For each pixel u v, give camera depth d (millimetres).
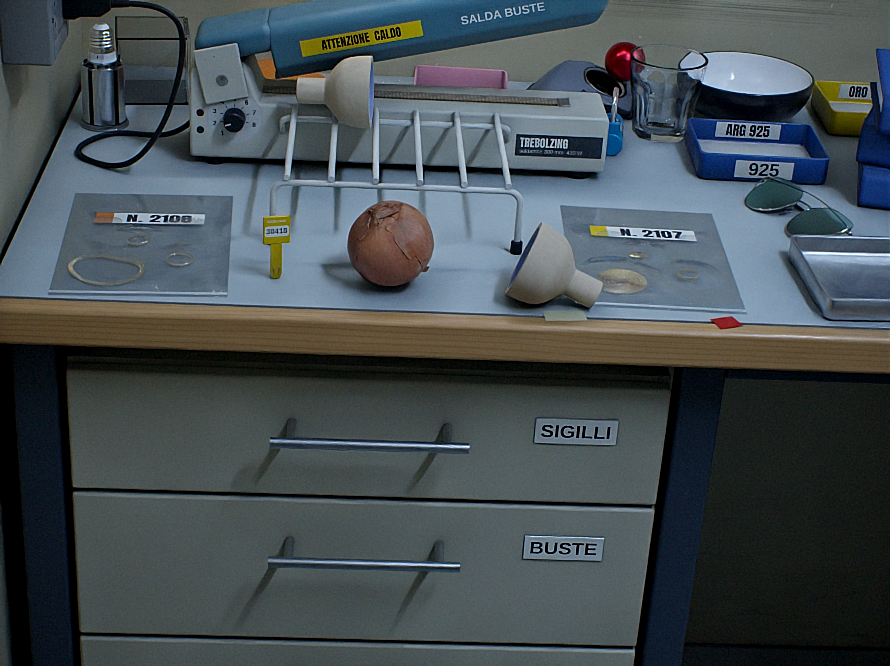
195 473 1543
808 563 2343
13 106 1582
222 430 1523
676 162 1785
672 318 1457
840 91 1965
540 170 1743
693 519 1585
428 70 1928
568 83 1891
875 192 1689
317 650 1641
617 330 1435
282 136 1692
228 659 1643
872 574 2355
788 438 2247
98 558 1583
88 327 1415
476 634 1639
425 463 1547
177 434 1523
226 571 1595
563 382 1523
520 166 1715
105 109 1760
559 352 1441
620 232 1606
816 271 1551
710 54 1951
